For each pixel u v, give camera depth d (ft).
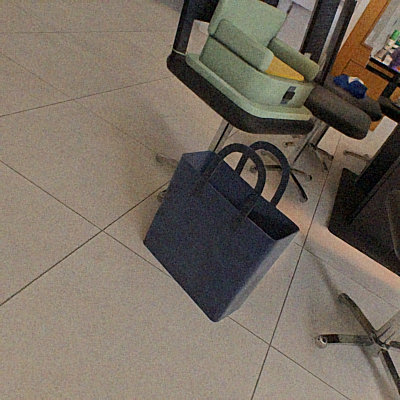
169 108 7.319
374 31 23.361
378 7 12.073
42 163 4.455
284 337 3.980
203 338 3.527
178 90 8.293
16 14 7.644
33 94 5.558
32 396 2.560
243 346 3.656
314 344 4.091
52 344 2.885
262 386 3.402
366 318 4.540
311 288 4.840
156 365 3.118
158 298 3.660
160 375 3.067
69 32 8.150
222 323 3.764
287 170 3.470
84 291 3.365
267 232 3.750
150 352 3.185
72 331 3.033
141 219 4.447
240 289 3.499
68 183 4.381
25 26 7.371
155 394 2.930
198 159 3.907
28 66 6.159
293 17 11.982
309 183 7.447
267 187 6.517
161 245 3.978
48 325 2.986
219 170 3.981
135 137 5.879
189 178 3.595
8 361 2.662
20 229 3.584
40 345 2.841
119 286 3.570
